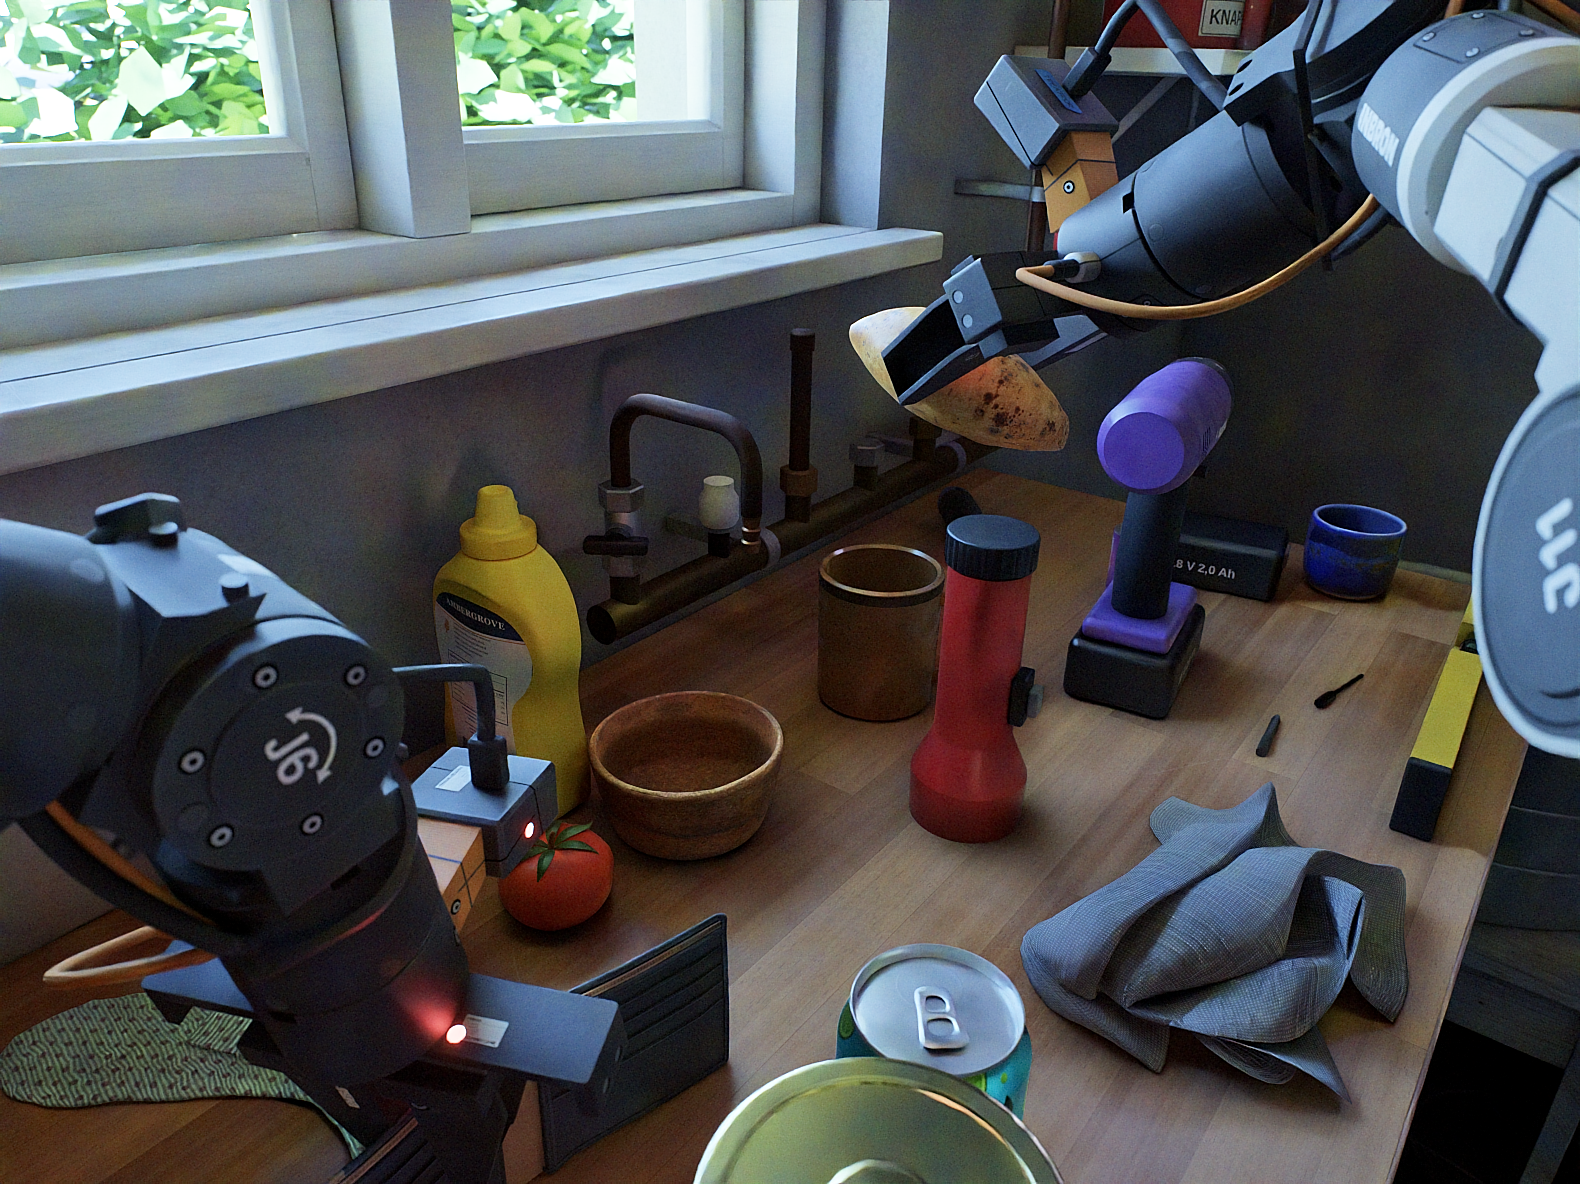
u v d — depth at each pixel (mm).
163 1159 458
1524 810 1193
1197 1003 520
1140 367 1592
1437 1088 1598
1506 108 282
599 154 860
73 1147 462
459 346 608
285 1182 450
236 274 613
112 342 552
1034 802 692
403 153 675
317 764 257
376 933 297
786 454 963
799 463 823
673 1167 460
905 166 990
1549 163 243
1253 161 386
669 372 819
